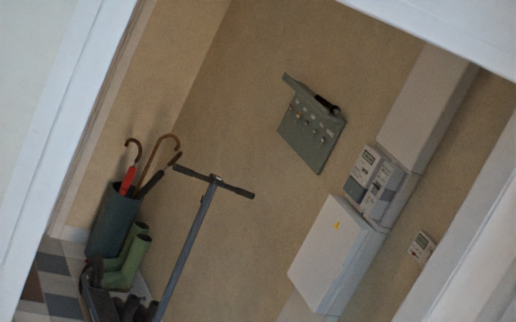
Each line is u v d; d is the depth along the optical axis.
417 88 2.679
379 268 2.726
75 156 4.303
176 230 4.121
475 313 2.288
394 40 2.948
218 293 3.610
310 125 3.269
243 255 3.504
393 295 2.632
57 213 4.431
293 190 3.291
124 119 4.314
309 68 3.404
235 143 3.802
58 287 4.036
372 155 2.731
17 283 1.589
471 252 2.118
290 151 3.379
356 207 2.813
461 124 2.548
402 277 2.617
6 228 1.530
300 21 3.558
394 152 2.707
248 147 3.688
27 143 1.461
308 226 3.142
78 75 1.425
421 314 2.206
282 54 3.624
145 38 4.129
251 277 3.406
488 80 2.485
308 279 2.843
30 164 1.485
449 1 1.689
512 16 1.783
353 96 3.089
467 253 2.120
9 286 1.584
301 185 3.250
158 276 4.179
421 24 1.675
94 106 4.203
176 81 4.328
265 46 3.777
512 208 2.118
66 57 1.410
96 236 4.396
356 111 3.050
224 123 3.945
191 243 3.357
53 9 1.311
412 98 2.690
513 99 2.375
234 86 3.948
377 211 2.676
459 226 2.164
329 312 2.801
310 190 3.188
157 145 4.314
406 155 2.650
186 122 4.323
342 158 3.057
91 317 3.730
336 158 3.090
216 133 3.992
